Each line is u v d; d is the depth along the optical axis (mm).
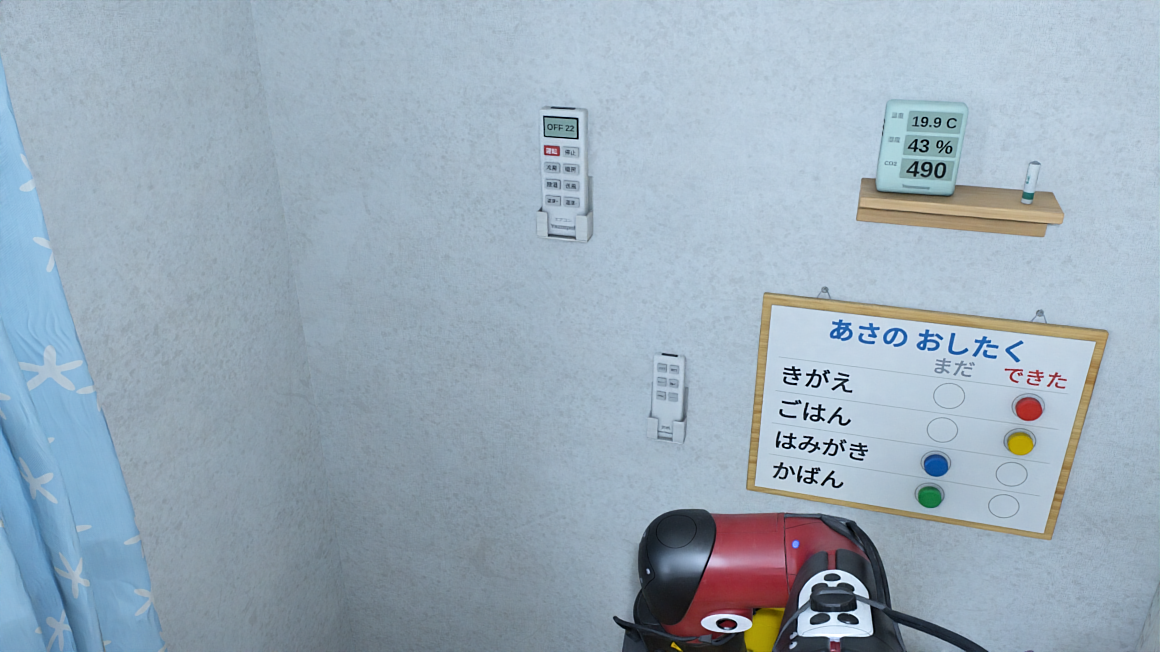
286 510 1421
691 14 1040
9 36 862
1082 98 964
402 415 1423
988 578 1249
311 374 1440
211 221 1170
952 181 986
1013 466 1149
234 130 1192
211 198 1165
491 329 1305
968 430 1145
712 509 1331
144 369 1087
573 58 1101
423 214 1255
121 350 1047
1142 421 1094
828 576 668
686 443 1294
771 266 1143
